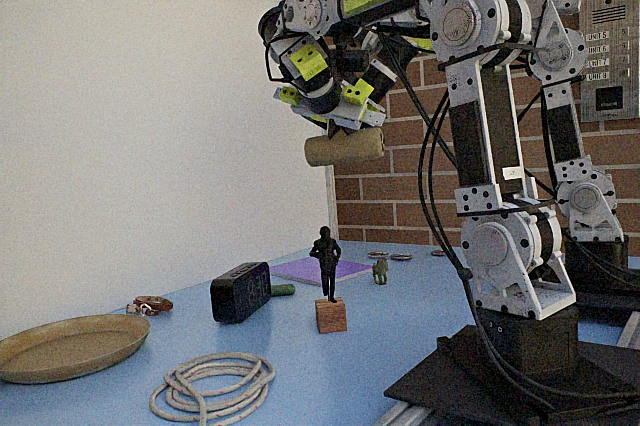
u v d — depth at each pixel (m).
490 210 0.548
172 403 0.645
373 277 1.180
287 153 1.490
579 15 1.330
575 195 0.846
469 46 0.547
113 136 1.070
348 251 1.479
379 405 0.612
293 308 1.002
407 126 1.662
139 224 1.121
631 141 1.326
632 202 1.345
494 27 0.523
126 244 1.097
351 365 0.727
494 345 0.564
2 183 0.909
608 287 0.826
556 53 0.828
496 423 0.494
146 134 1.131
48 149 0.969
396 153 1.697
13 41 0.919
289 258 1.449
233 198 1.331
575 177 0.845
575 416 0.482
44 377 0.729
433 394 0.552
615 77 1.305
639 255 1.354
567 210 0.864
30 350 0.869
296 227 1.526
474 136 0.552
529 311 0.531
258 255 1.405
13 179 0.923
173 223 1.189
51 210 0.975
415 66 1.617
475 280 0.575
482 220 0.566
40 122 0.957
